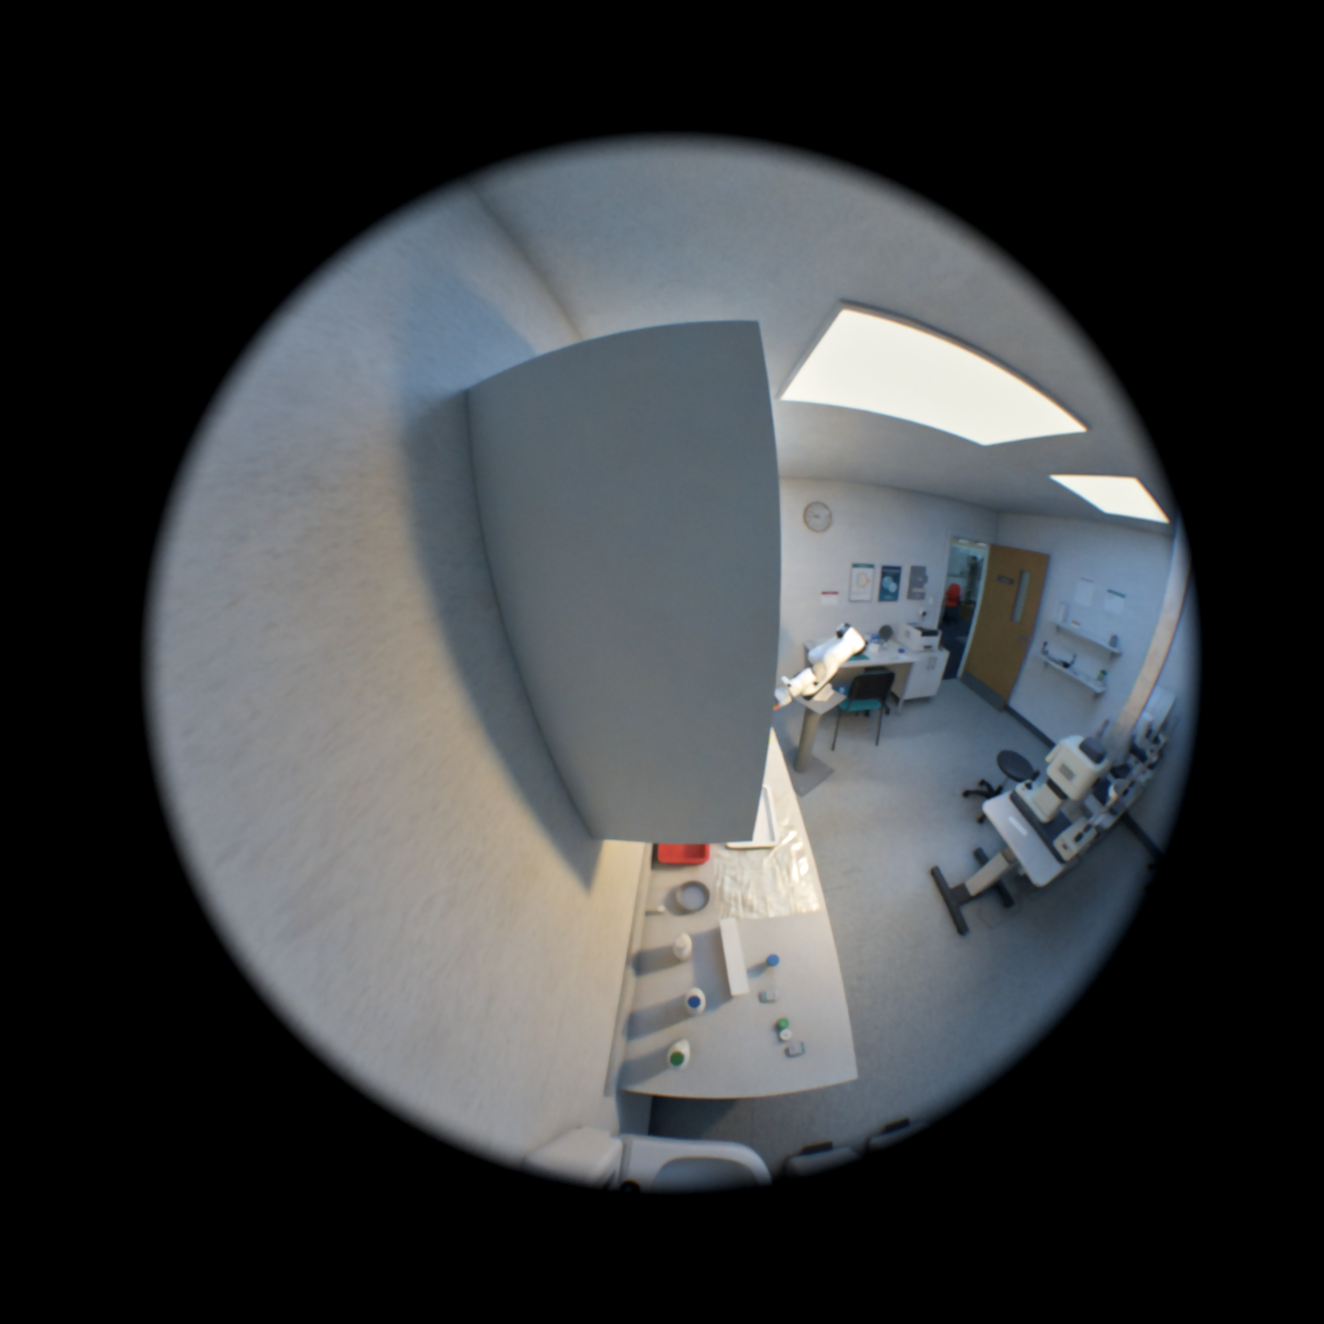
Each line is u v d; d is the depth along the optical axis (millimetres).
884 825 1545
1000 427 449
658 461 206
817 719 1925
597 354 160
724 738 327
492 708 260
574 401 182
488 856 211
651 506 224
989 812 770
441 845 162
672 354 159
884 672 1955
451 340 123
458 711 212
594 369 168
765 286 255
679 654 284
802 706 3074
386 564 137
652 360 163
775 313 335
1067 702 1236
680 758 346
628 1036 342
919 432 805
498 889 209
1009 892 695
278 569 60
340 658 105
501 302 154
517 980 176
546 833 323
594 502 225
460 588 218
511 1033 124
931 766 1875
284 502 54
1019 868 704
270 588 57
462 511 209
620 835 446
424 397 127
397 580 149
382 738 132
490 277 115
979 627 2514
